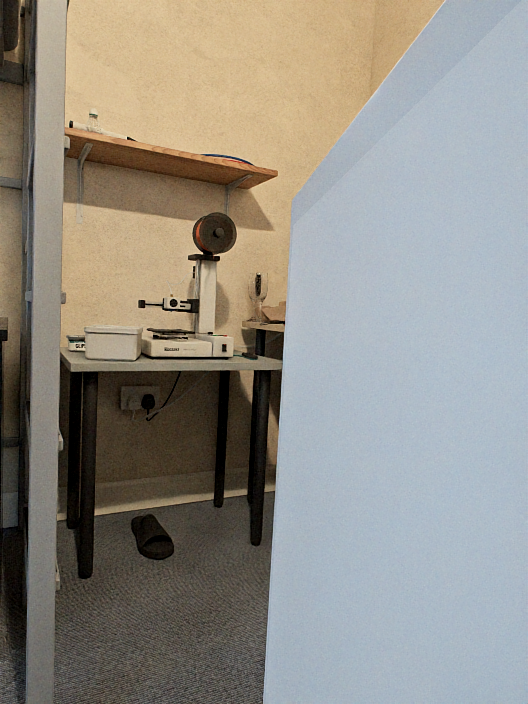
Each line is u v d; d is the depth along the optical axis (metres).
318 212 0.264
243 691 1.043
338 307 0.214
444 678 0.110
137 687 1.038
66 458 1.806
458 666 0.104
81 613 1.273
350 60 2.193
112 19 1.730
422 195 0.133
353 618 0.175
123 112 1.778
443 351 0.117
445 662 0.109
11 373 1.695
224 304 2.032
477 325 0.103
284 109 2.069
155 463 1.964
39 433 0.827
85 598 1.339
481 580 0.097
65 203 1.720
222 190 1.979
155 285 1.893
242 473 2.133
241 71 1.966
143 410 1.920
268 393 1.650
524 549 0.085
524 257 0.088
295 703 0.266
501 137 0.097
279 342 2.170
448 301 0.116
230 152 1.978
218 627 1.248
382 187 0.165
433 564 0.117
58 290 0.818
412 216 0.139
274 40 2.017
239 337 2.078
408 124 0.145
